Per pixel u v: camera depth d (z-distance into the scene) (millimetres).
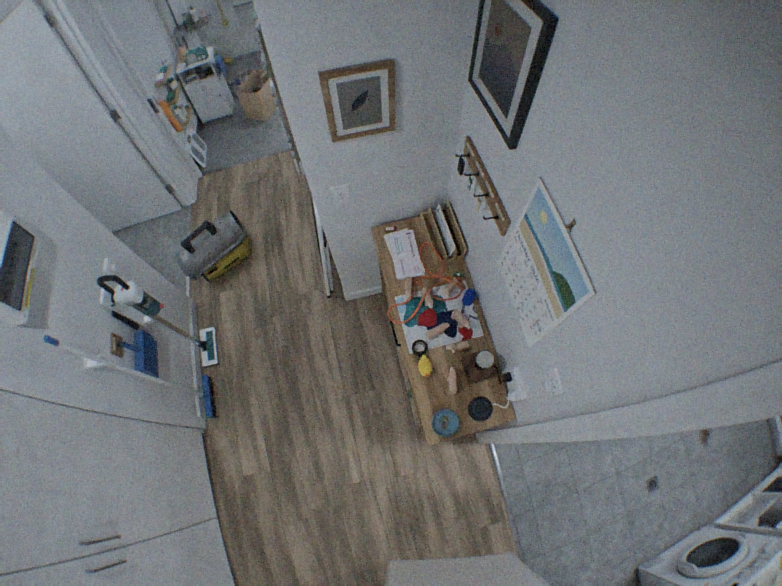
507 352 1327
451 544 1851
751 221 307
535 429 1138
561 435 957
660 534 1766
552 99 656
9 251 791
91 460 1041
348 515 1925
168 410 1732
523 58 671
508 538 1849
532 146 799
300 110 1007
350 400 2172
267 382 2213
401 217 1691
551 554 1794
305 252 2531
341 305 2388
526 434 1233
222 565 1658
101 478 1059
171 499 1473
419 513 1925
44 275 1014
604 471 1961
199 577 1401
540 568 1765
